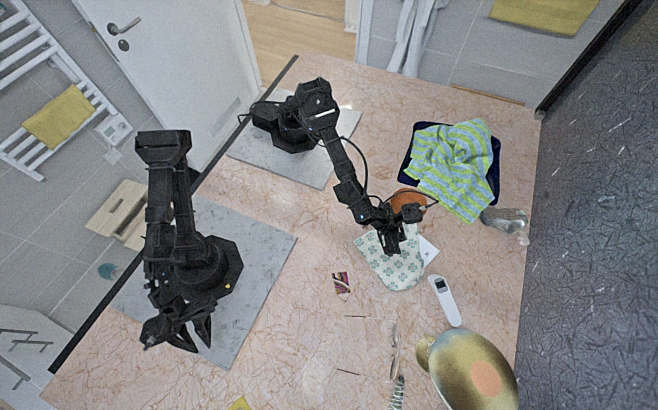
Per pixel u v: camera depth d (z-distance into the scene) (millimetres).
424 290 834
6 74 1149
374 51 1785
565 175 833
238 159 1065
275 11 3223
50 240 1539
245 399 713
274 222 947
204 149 2137
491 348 560
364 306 815
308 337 778
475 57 1558
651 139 579
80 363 757
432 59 1669
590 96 860
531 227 912
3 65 1059
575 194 754
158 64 1549
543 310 706
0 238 1333
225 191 1008
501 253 884
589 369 522
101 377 740
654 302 454
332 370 740
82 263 1760
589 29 1261
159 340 519
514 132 1119
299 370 741
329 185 1014
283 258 871
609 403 464
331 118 717
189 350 638
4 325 1233
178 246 727
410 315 801
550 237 791
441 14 1461
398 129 1136
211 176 1040
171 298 590
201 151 2114
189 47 1699
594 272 595
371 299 824
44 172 1396
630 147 626
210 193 1005
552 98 1091
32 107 1262
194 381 733
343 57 2807
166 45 1555
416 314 802
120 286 856
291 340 775
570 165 827
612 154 673
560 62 1408
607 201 633
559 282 688
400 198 961
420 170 1000
